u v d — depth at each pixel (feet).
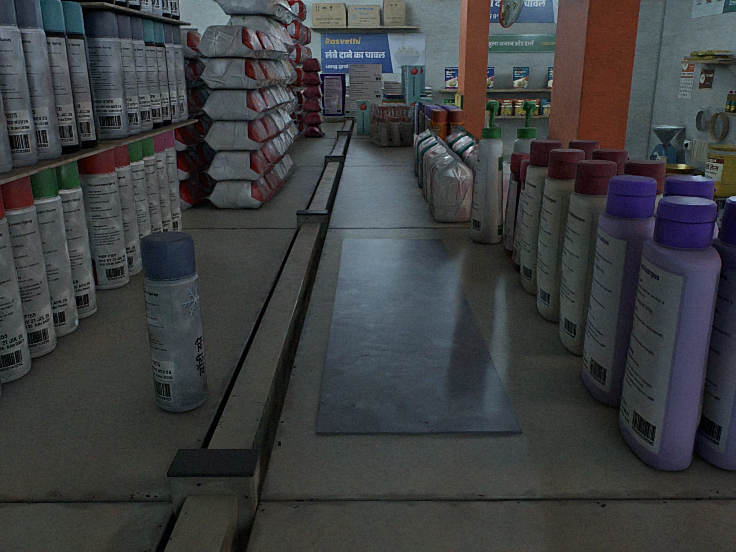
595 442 1.868
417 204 5.103
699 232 1.594
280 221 4.556
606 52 8.510
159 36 3.480
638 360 1.763
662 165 2.253
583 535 1.498
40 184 2.431
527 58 27.200
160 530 1.519
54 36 2.325
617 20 8.396
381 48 27.048
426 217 4.662
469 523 1.539
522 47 27.034
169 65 3.671
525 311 2.869
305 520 1.551
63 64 2.370
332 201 5.673
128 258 3.328
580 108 8.723
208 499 1.548
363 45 27.011
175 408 2.020
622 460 1.783
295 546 1.467
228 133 4.760
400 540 1.484
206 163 5.291
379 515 1.567
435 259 3.617
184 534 1.433
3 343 2.183
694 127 24.271
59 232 2.523
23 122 2.095
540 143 2.897
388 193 5.550
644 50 27.124
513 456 1.803
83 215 2.727
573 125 8.988
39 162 2.236
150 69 3.352
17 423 1.978
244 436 1.812
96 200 3.023
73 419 1.999
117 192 3.096
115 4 2.933
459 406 2.052
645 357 1.723
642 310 1.741
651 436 1.718
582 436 1.899
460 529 1.519
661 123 27.008
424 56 27.147
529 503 1.609
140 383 2.226
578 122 8.785
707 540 1.481
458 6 26.597
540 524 1.535
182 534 1.433
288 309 2.760
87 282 2.779
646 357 1.719
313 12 25.711
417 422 1.961
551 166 2.619
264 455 1.972
